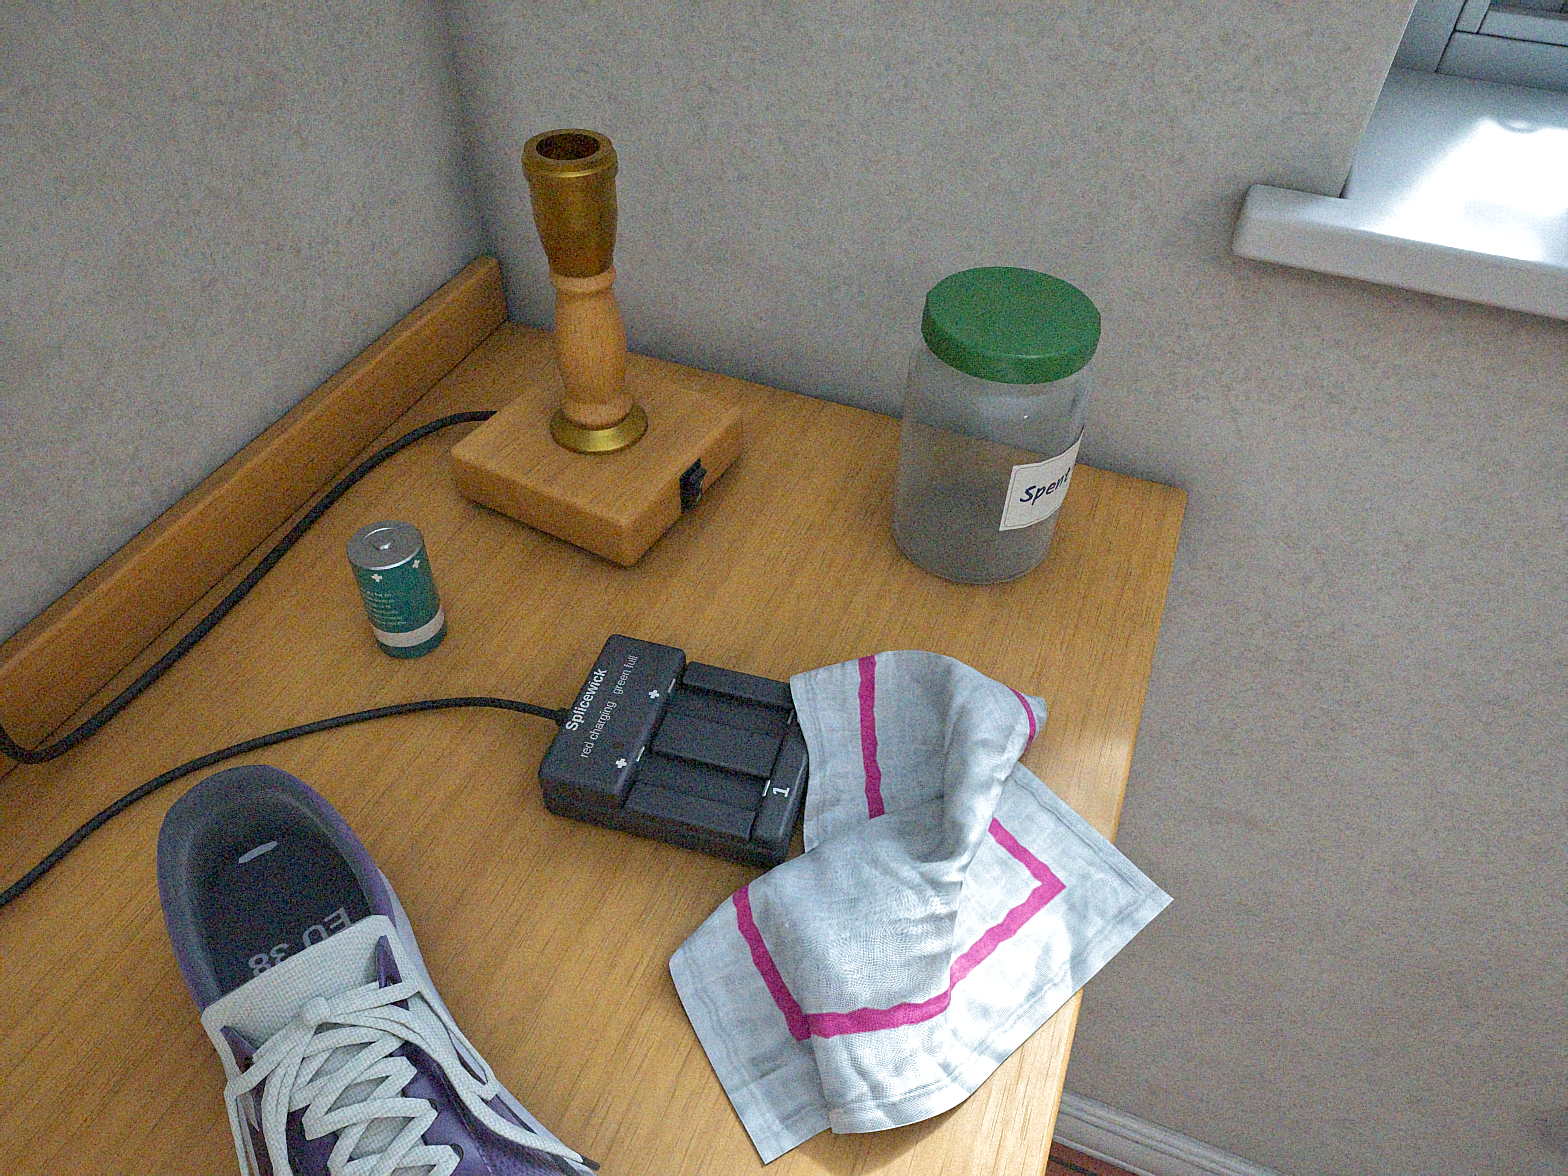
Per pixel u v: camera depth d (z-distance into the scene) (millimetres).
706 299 679
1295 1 465
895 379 666
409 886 440
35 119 420
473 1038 398
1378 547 619
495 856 451
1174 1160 1163
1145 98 512
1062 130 535
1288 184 513
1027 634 546
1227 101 500
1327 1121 1030
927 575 574
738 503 611
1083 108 525
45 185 430
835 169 592
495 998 408
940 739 472
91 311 464
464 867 447
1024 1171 370
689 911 435
